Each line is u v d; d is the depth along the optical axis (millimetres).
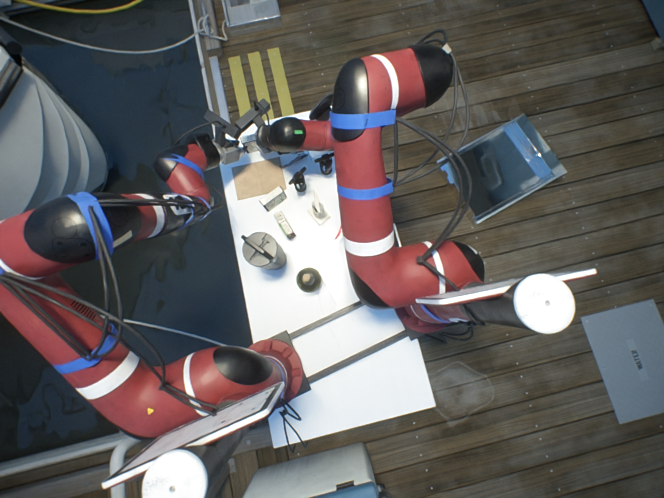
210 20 1865
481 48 1910
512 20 1944
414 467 1515
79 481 1449
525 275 1674
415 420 1552
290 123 847
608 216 1725
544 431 1540
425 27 1938
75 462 1530
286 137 849
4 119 1091
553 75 1876
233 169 1142
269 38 1930
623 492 1493
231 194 1131
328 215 1100
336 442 1537
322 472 1340
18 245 460
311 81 1877
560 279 493
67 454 1568
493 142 1802
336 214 1116
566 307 436
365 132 513
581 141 1802
